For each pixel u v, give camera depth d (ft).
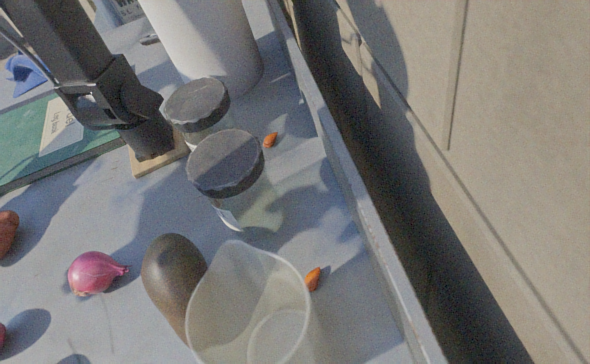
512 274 0.813
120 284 1.404
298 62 1.448
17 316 1.431
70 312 1.384
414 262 1.786
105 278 1.348
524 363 0.906
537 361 0.833
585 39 0.436
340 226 1.327
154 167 1.707
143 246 1.483
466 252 1.037
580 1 0.426
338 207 1.374
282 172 1.534
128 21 3.189
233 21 1.648
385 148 1.555
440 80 0.844
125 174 1.756
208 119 1.310
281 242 1.346
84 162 1.883
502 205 0.760
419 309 0.823
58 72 1.318
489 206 0.818
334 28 1.726
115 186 1.725
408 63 0.998
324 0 1.729
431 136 1.066
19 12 1.158
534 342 0.815
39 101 2.234
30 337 1.362
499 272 0.869
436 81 0.866
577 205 0.544
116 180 1.747
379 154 1.706
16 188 1.882
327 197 1.411
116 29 2.692
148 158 1.717
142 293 1.359
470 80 0.717
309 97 1.366
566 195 0.559
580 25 0.437
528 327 0.819
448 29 0.732
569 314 0.658
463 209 0.954
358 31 1.368
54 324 1.370
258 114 1.777
